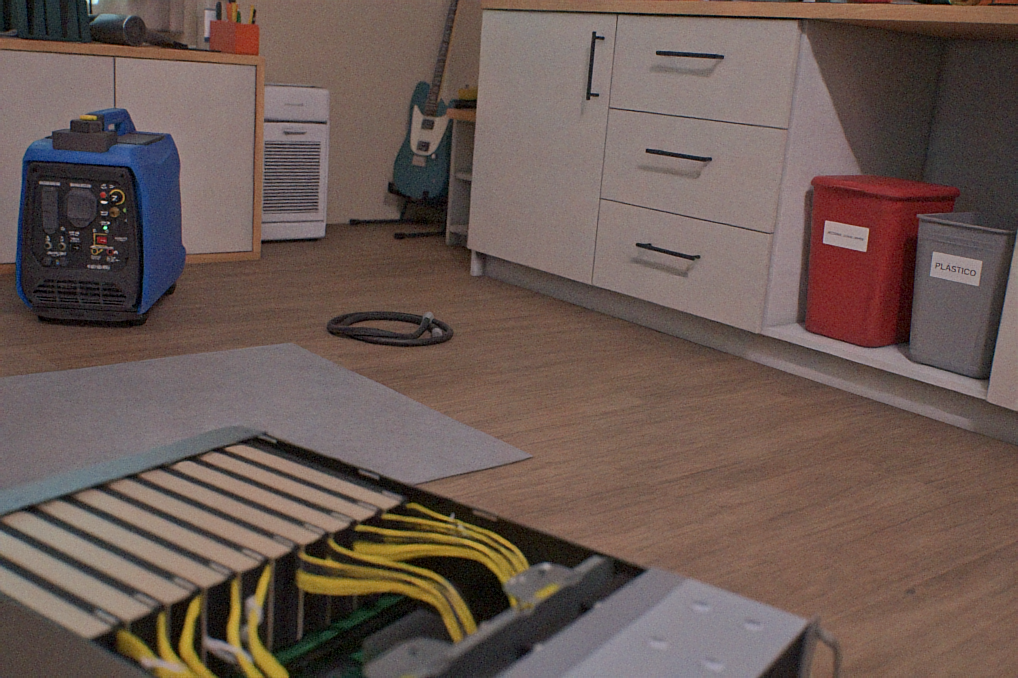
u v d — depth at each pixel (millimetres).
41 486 1147
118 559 1019
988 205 2671
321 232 3710
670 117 2661
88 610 927
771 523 1669
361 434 1896
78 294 2382
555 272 3035
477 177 3262
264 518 1131
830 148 2521
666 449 1957
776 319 2543
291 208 3614
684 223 2658
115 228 2358
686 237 2657
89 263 2379
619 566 1098
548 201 3029
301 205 3638
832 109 2491
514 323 2796
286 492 1201
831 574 1512
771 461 1939
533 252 3098
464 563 1212
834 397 2366
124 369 2149
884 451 2041
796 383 2452
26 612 911
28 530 1063
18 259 2365
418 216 4360
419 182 4052
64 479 1170
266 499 1178
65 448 1727
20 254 2369
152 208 2434
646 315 2867
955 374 2239
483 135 3221
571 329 2781
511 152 3131
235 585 996
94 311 2418
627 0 2719
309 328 2586
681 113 2633
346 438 1871
